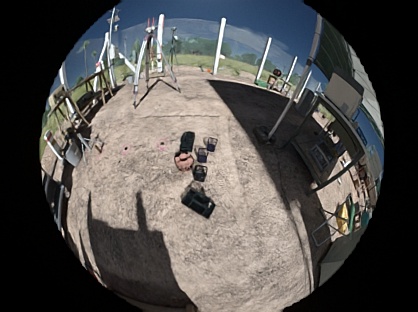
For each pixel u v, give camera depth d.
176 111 1.228
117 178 0.585
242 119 1.328
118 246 0.276
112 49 0.812
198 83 2.122
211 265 0.361
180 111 1.238
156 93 1.565
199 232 0.500
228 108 1.464
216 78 2.722
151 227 0.456
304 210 0.617
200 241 0.463
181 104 1.359
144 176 0.659
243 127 1.212
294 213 0.606
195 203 0.613
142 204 0.532
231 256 0.410
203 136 1.007
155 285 0.169
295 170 0.911
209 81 2.358
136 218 0.461
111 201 0.461
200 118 1.192
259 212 0.617
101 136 0.788
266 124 1.377
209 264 0.365
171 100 1.414
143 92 1.590
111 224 0.357
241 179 0.774
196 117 1.194
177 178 0.704
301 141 0.934
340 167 1.195
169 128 1.013
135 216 0.467
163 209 0.550
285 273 0.243
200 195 0.615
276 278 0.232
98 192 0.450
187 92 1.676
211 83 2.246
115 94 1.576
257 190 0.728
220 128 1.125
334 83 0.290
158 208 0.546
